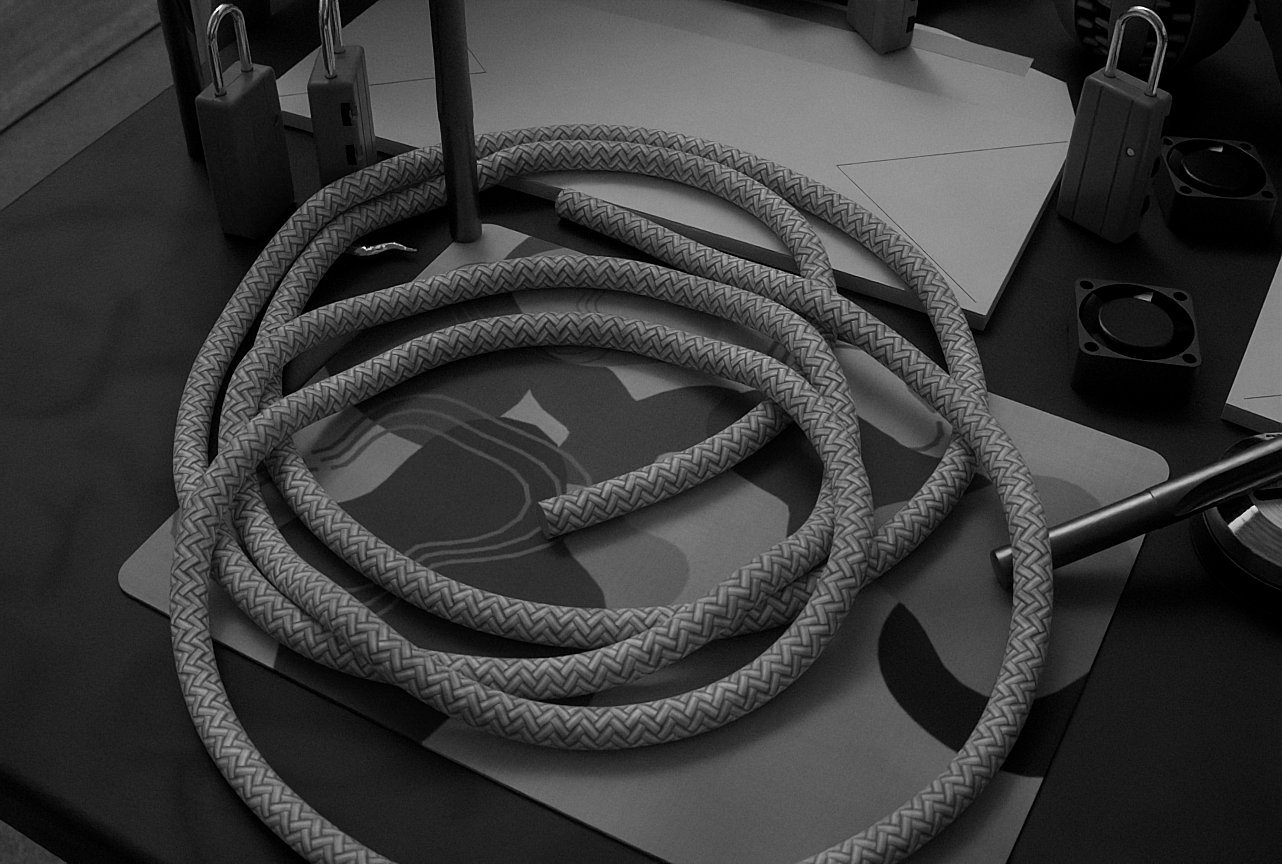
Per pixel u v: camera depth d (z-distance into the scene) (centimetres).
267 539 34.0
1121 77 41.5
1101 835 29.5
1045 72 50.5
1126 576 34.3
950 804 29.1
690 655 32.8
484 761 30.8
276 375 38.3
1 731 31.3
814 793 30.3
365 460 37.1
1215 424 38.1
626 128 45.2
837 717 31.6
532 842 29.6
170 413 38.4
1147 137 41.0
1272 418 37.5
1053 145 46.2
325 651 32.0
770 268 40.4
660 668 31.6
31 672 32.4
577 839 29.7
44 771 30.6
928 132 46.6
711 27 52.2
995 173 45.1
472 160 41.6
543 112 47.4
